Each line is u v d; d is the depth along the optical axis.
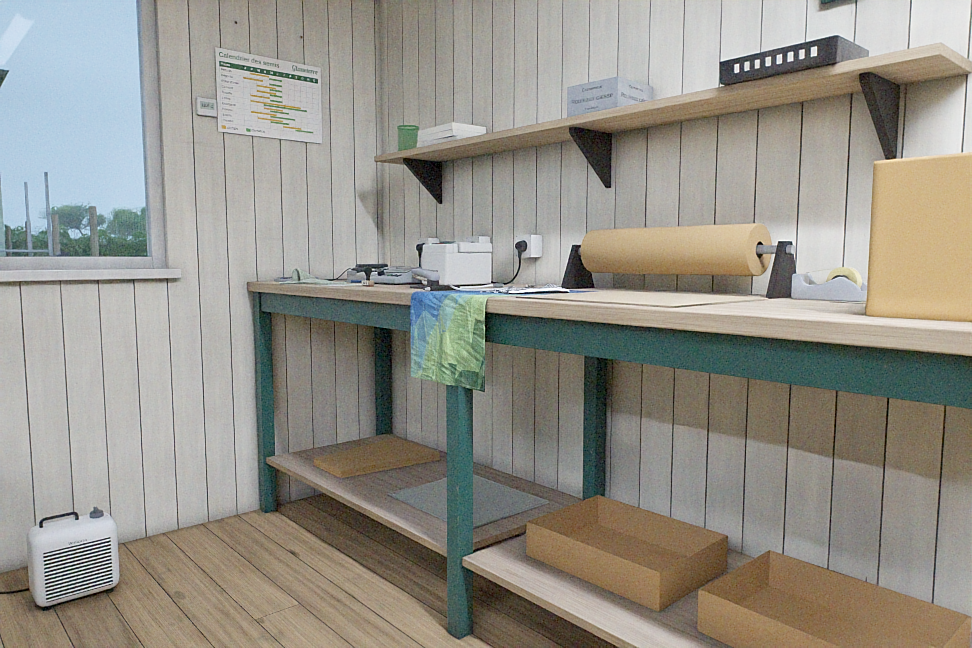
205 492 2.604
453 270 2.189
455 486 1.777
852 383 1.042
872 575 1.598
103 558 2.033
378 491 2.295
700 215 1.871
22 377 2.195
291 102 2.708
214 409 2.604
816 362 1.080
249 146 2.618
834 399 1.637
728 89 1.574
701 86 1.844
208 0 2.482
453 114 2.626
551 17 2.225
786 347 1.115
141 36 2.385
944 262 1.013
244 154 2.608
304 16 2.724
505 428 2.516
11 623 1.892
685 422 1.947
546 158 2.280
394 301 1.897
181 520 2.553
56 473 2.276
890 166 1.058
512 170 2.403
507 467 2.521
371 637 1.821
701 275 1.880
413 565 2.246
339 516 2.671
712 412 1.881
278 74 2.666
